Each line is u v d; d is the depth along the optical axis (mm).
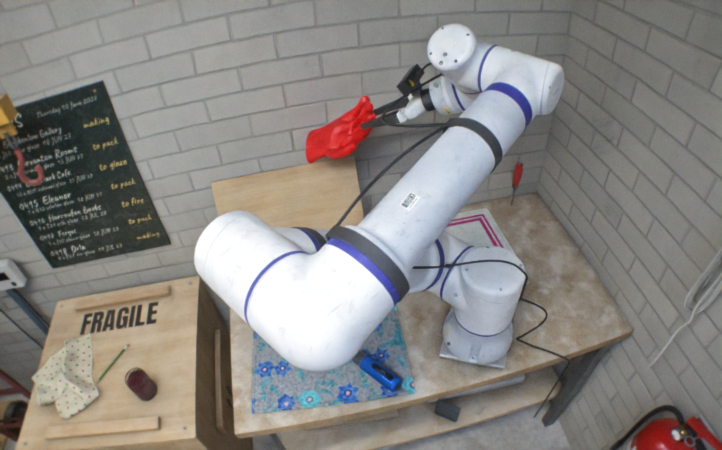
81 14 895
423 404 1615
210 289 1652
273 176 1323
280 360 1187
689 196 883
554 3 1138
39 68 949
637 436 988
